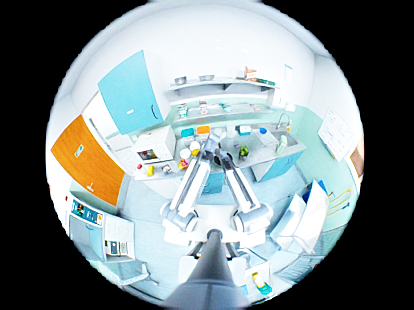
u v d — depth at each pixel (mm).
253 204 297
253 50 477
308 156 1156
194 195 351
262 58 534
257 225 242
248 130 1159
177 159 1027
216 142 507
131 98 500
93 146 859
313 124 893
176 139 1280
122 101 487
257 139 1112
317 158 891
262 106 955
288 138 1171
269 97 882
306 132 1139
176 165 970
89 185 629
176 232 274
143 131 1112
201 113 848
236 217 302
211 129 1230
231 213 436
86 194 537
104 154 1155
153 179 876
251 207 295
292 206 888
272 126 1269
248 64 626
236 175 443
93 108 1295
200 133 1033
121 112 551
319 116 680
